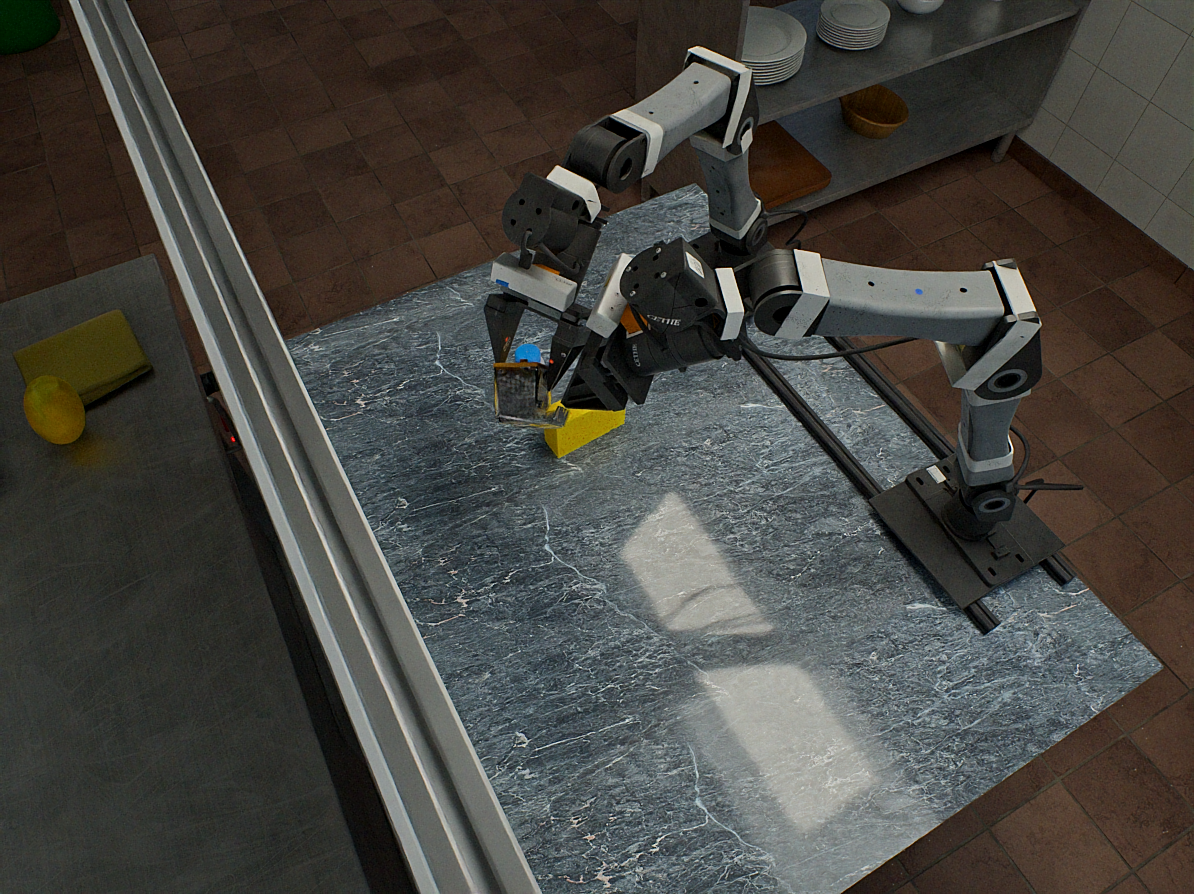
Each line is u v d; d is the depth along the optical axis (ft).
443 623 3.644
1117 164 8.436
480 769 0.984
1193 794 5.685
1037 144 9.173
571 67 10.568
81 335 4.045
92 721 3.048
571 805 3.224
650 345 2.720
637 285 2.506
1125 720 5.969
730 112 3.357
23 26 10.679
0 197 9.278
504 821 0.952
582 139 2.952
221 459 3.687
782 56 7.057
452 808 0.979
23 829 2.844
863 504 3.957
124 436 3.759
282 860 2.785
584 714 3.418
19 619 3.272
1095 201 8.777
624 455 4.125
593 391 2.843
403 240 8.820
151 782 2.927
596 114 10.014
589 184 2.930
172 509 3.545
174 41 10.999
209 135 9.861
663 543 3.852
